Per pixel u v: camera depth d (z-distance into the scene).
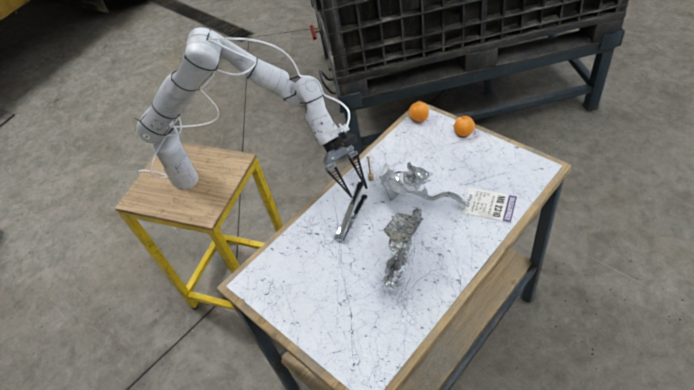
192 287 2.439
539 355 2.132
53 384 2.358
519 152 1.727
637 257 2.350
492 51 2.550
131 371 2.345
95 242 2.873
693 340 2.083
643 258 2.343
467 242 1.531
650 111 2.911
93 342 2.469
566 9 2.504
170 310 2.522
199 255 2.712
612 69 3.178
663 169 2.643
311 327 1.427
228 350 2.343
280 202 2.868
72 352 2.450
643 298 2.224
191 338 2.408
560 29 2.528
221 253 1.928
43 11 4.779
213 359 2.325
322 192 1.741
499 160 1.717
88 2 4.192
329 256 1.569
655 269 2.301
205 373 2.288
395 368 1.321
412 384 1.830
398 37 2.434
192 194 1.918
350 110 2.666
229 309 2.353
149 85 3.772
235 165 1.984
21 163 3.408
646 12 3.492
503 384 2.078
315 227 1.647
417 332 1.374
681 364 2.031
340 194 1.721
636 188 2.592
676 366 2.029
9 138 3.602
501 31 2.479
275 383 2.214
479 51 2.537
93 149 3.394
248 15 4.209
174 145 1.802
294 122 3.282
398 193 1.678
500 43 2.524
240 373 2.265
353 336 1.392
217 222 1.829
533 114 3.026
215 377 2.270
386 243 1.569
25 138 3.576
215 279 2.601
